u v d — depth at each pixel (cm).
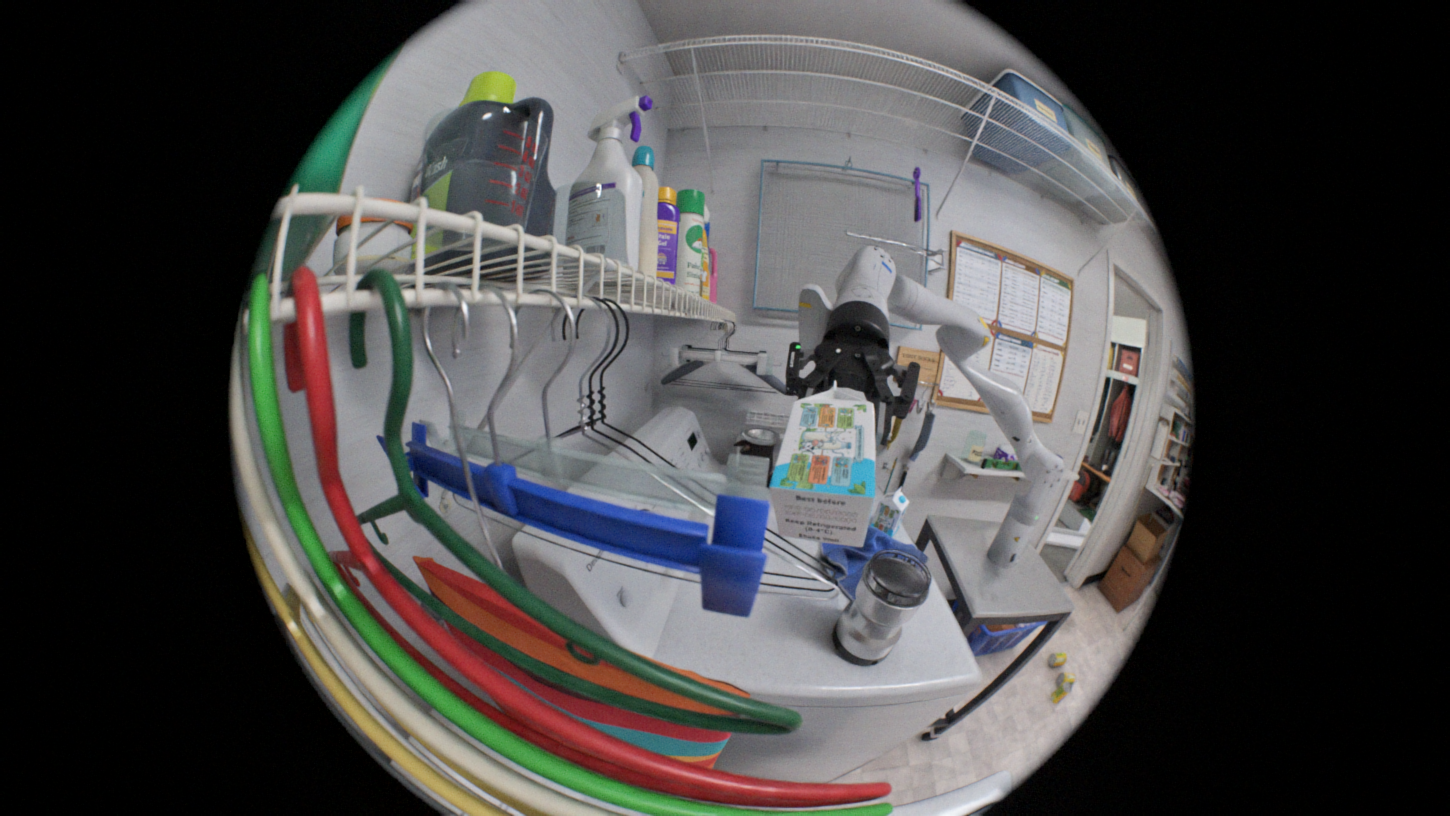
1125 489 76.2
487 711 8.6
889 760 54.4
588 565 33.5
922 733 61.0
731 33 52.4
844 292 33.4
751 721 8.0
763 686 30.7
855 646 32.0
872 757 37.3
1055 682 50.0
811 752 37.7
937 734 54.0
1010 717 48.8
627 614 35.9
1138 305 99.2
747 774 49.8
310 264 10.6
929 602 41.4
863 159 76.3
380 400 22.5
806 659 34.2
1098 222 46.6
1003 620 39.7
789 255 89.5
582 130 45.2
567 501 11.3
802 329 36.1
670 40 56.0
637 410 103.2
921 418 98.2
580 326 63.3
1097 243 54.1
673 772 5.1
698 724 8.1
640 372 101.8
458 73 15.5
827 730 32.9
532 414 51.4
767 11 40.6
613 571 37.1
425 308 8.4
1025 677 63.5
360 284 5.1
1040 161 42.9
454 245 11.4
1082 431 79.6
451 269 19.0
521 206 11.6
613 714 13.1
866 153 75.3
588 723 13.3
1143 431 65.6
